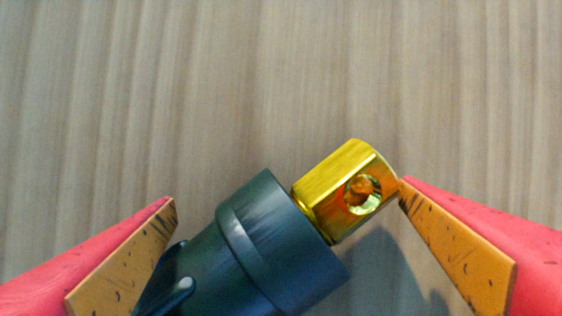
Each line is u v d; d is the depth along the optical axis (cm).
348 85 13.2
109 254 7.3
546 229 6.1
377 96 13.3
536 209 13.3
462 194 13.2
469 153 13.3
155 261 9.3
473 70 13.5
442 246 8.0
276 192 9.2
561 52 13.7
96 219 12.7
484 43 13.5
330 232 9.8
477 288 6.4
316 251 8.7
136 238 8.3
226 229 9.2
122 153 12.8
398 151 13.2
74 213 12.7
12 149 12.7
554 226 13.3
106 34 13.0
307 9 13.3
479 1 13.6
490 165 13.3
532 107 13.5
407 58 13.4
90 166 12.8
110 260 7.0
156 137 12.9
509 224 6.5
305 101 13.2
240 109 13.1
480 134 13.4
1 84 12.7
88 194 12.7
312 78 13.2
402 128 13.2
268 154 13.0
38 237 12.6
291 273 8.7
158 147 12.9
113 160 12.8
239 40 13.2
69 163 12.7
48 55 12.9
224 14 13.2
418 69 13.4
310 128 13.1
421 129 13.3
